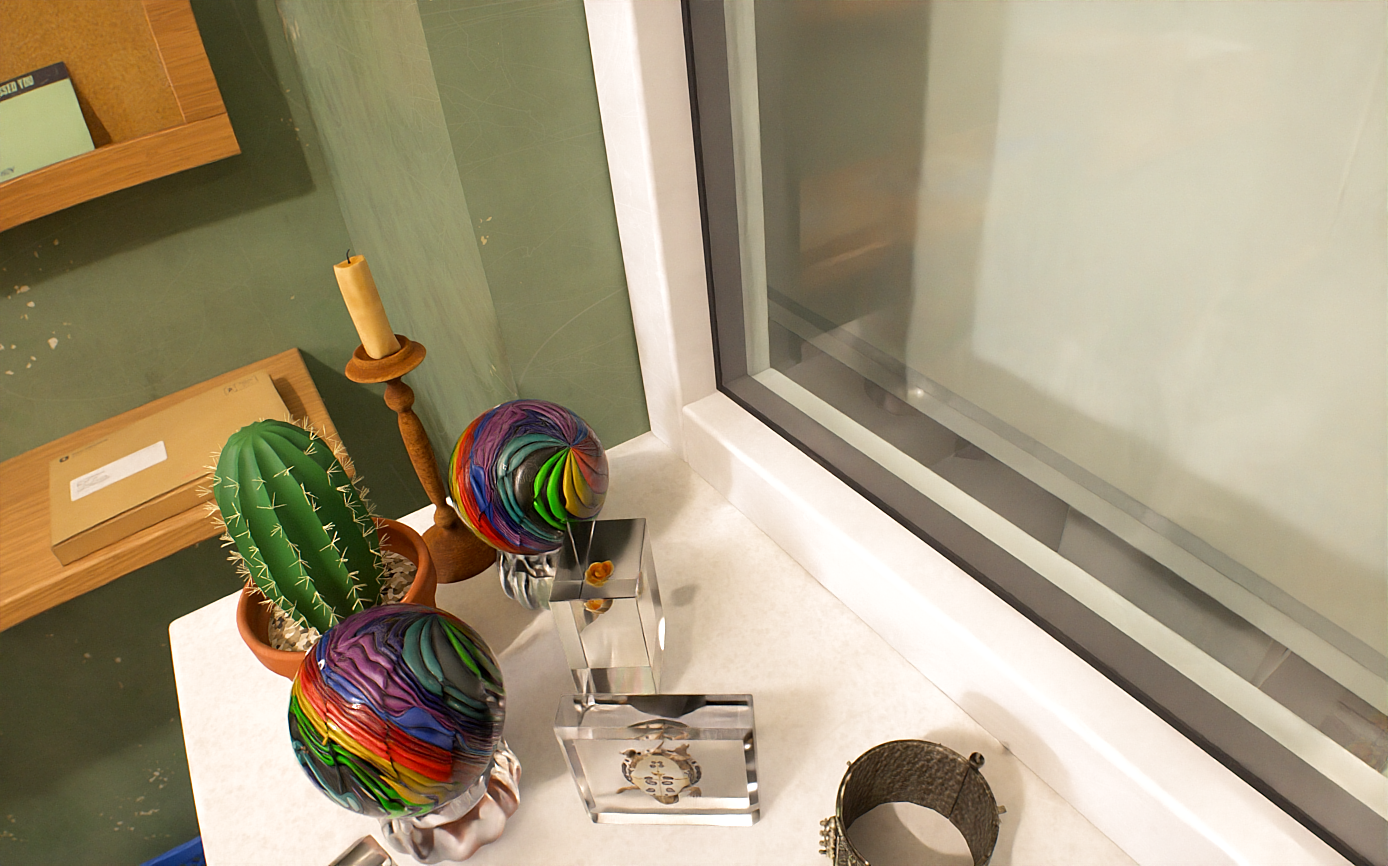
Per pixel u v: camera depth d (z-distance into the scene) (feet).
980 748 1.134
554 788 1.127
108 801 3.284
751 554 1.483
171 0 2.009
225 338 2.757
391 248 2.161
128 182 2.165
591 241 1.504
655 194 1.345
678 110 1.292
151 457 2.255
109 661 3.016
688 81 1.274
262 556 0.992
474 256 1.422
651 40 1.204
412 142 1.481
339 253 2.866
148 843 3.517
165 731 3.318
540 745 1.186
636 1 1.159
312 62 2.131
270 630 1.143
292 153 2.605
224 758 1.183
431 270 1.805
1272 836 0.829
